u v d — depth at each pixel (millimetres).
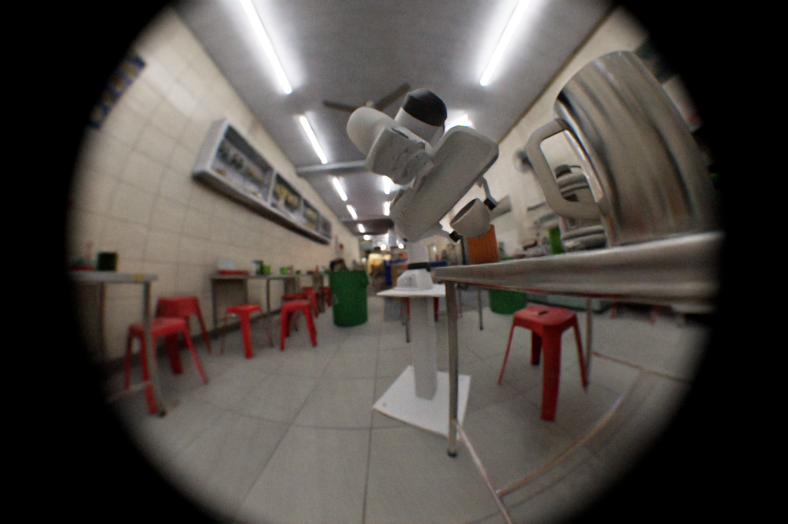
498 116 2174
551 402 382
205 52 717
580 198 303
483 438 384
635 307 802
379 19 936
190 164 972
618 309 935
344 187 4495
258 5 567
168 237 817
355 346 1374
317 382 809
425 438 433
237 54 901
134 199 520
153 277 380
